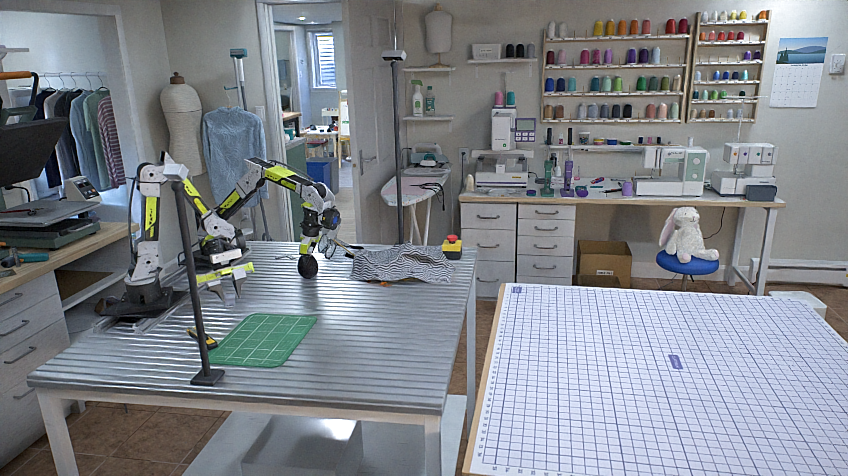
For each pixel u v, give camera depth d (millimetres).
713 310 1865
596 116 4062
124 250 3234
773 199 3497
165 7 4414
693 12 3824
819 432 1280
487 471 1186
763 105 3920
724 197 3613
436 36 3983
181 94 4269
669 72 3957
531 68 4096
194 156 4418
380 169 3986
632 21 3849
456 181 4437
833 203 4031
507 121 3698
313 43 11618
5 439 2465
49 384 1487
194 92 4427
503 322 1818
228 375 1476
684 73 3896
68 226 2844
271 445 1984
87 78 4398
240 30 4369
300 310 1827
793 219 4107
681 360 1579
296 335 1664
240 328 1714
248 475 1916
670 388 1454
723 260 4276
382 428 2360
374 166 3867
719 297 1957
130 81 4096
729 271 4213
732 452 1224
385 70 4026
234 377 1463
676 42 3894
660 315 1840
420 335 1652
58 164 4433
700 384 1467
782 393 1423
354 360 1529
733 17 3747
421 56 4203
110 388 1462
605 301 1947
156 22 4378
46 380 1491
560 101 4133
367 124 3686
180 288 2028
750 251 4223
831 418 1325
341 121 8568
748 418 1332
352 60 3360
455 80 4213
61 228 2814
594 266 4057
